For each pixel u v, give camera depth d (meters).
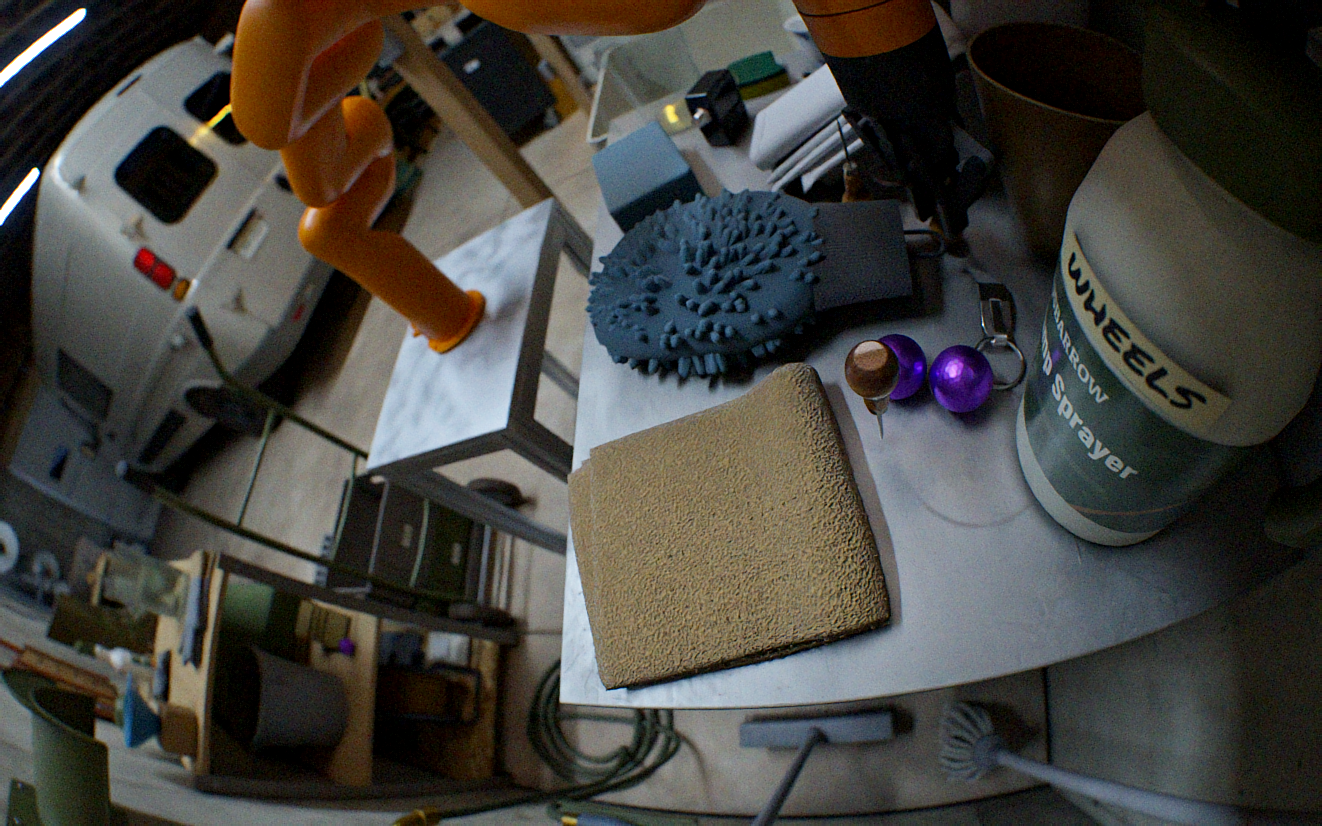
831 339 0.356
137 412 2.917
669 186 0.460
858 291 0.316
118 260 1.579
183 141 1.775
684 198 0.474
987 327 0.292
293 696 0.830
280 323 2.467
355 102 0.460
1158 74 0.057
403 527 1.392
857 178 0.353
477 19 2.513
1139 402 0.115
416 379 0.772
